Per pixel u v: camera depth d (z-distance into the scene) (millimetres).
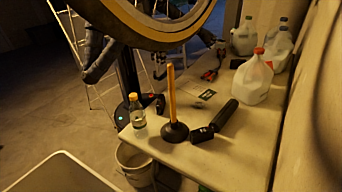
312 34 871
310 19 1234
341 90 297
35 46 3892
